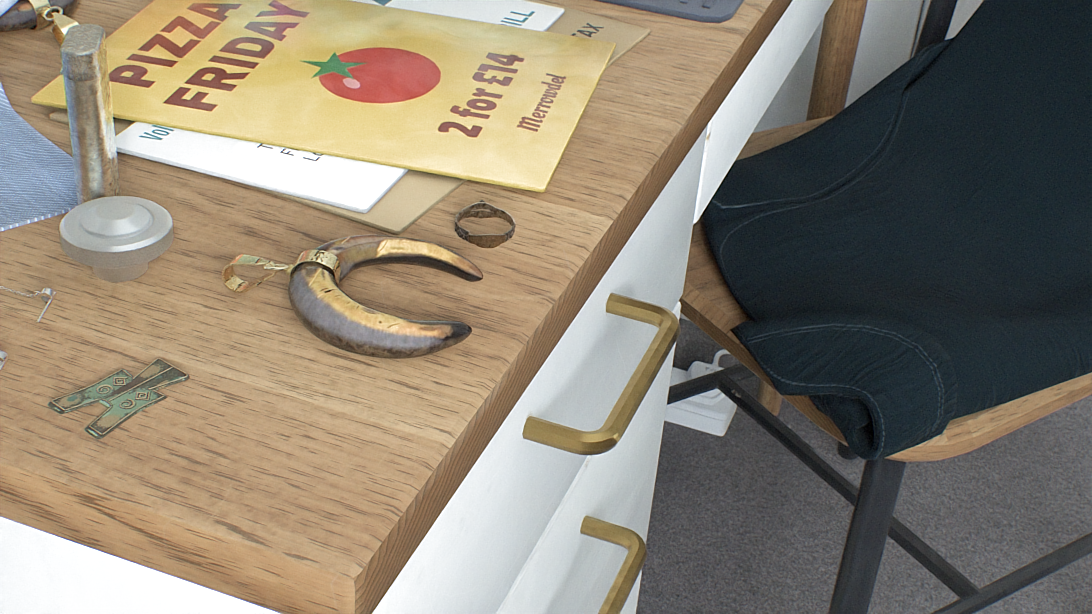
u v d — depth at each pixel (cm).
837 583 106.7
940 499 161.0
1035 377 98.6
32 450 41.7
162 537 40.3
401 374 46.0
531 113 60.8
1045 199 112.0
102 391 44.0
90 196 50.3
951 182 115.0
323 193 54.3
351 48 64.9
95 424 42.7
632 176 58.2
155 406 43.8
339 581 38.7
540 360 50.1
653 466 84.4
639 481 81.3
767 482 161.2
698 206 77.1
